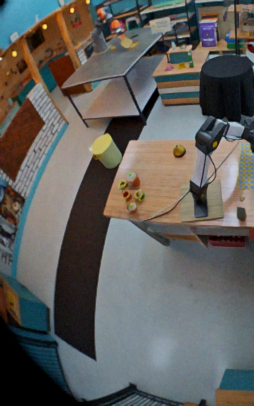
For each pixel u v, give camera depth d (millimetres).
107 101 2790
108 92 2948
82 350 952
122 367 982
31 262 1388
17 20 849
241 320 1440
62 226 1783
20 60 2271
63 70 2806
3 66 1757
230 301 1539
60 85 3119
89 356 935
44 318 942
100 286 1474
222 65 2255
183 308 1473
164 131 2673
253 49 3072
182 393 928
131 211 994
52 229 1733
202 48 3944
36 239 1598
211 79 2133
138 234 1851
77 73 2199
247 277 1672
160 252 1765
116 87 2959
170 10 3580
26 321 603
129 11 3035
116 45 2657
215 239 1765
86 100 3247
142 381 932
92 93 3379
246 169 1207
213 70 2187
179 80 2616
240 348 1282
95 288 1447
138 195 1066
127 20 3168
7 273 975
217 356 1224
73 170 2269
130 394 705
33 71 1722
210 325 1399
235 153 1276
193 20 3857
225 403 633
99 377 789
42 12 1350
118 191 1100
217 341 1313
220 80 2116
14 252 1293
